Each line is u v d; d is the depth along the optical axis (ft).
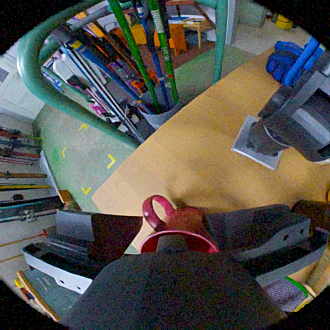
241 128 0.574
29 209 2.296
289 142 0.250
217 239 0.265
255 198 0.539
